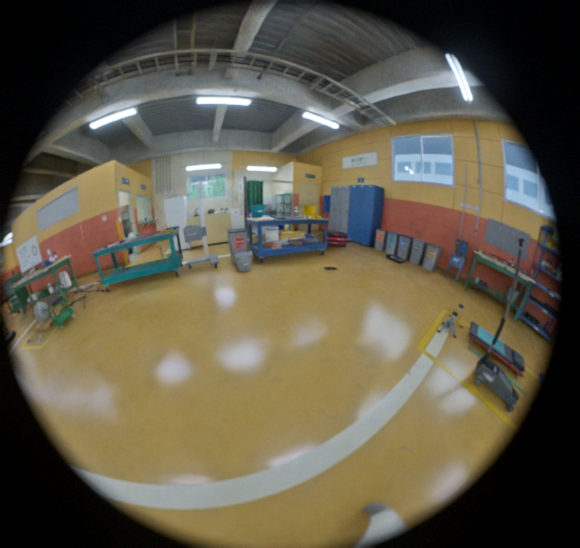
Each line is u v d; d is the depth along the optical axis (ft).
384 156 10.268
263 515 0.567
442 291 5.945
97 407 1.259
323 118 9.629
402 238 10.284
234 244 8.507
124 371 2.394
